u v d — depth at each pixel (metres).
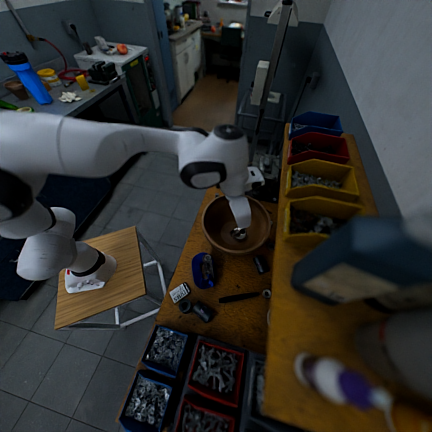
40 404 1.077
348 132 0.699
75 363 1.189
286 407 0.248
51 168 0.318
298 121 0.646
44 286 1.445
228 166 0.410
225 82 3.938
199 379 0.467
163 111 2.640
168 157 2.419
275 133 2.486
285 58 1.826
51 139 0.293
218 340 0.555
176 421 0.434
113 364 1.195
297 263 0.343
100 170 0.347
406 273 0.178
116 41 2.075
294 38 1.695
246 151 0.401
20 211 0.336
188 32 2.831
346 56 0.895
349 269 0.213
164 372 0.490
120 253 0.917
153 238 1.730
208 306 0.641
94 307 0.775
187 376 0.481
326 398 0.254
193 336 0.587
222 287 0.680
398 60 0.513
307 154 0.498
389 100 0.511
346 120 0.738
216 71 4.285
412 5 0.509
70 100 1.358
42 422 1.037
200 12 3.648
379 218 0.192
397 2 0.582
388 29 0.596
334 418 0.244
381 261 0.180
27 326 1.291
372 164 0.519
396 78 0.504
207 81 3.924
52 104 1.348
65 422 1.041
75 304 0.778
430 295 0.232
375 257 0.180
